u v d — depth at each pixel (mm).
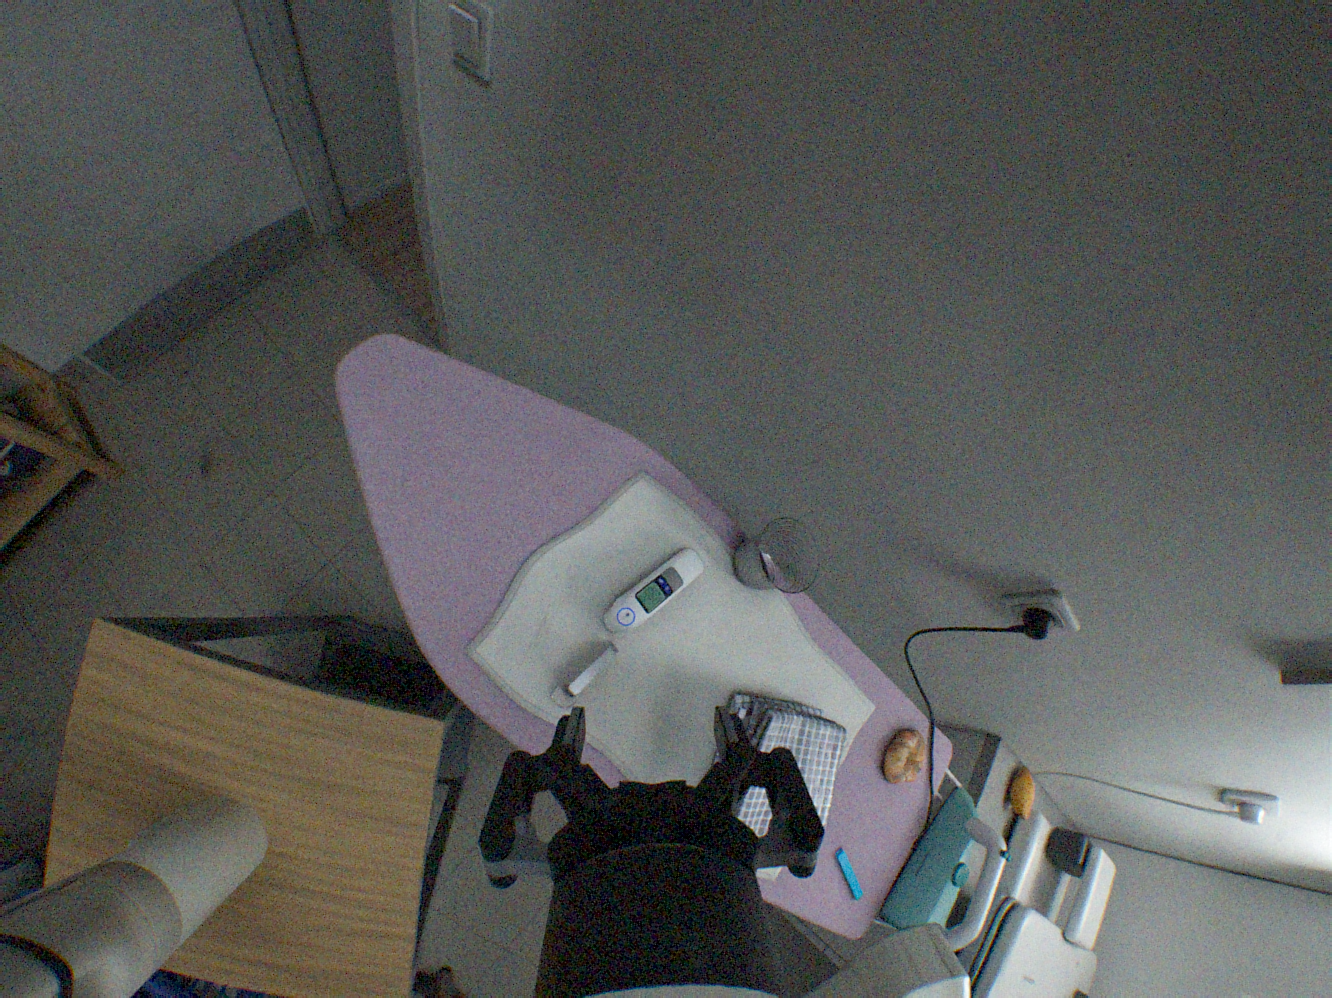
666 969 69
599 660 421
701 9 218
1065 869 590
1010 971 394
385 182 1270
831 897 459
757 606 525
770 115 261
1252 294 138
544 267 574
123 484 763
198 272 823
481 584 406
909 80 192
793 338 416
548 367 798
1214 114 102
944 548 484
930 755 581
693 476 756
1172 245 158
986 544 433
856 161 254
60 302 510
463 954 840
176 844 184
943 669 679
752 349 462
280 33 562
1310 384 134
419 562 386
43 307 478
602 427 503
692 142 314
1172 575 284
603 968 70
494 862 121
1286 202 100
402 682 824
